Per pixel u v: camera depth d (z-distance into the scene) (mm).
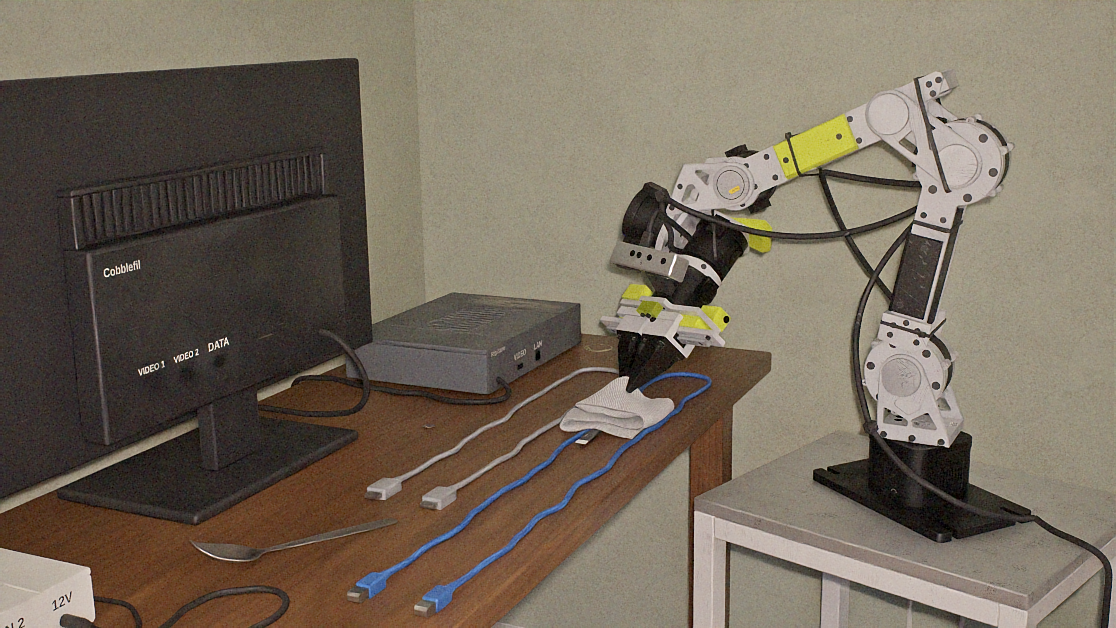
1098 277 1566
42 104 1029
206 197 1190
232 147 1244
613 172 1812
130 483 1207
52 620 911
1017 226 1594
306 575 1029
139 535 1115
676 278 1342
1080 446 1618
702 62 1722
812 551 1310
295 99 1329
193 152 1195
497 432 1374
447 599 970
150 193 1125
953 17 1573
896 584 1249
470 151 1904
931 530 1278
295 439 1325
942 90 1262
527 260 1902
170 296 1139
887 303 1684
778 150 1344
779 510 1362
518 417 1424
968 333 1647
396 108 1873
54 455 1071
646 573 1929
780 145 1342
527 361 1585
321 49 1695
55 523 1145
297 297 1310
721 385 1533
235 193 1227
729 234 1419
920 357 1322
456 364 1506
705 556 1408
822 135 1318
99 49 1343
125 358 1095
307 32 1665
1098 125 1529
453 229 1945
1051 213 1573
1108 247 1554
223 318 1207
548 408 1455
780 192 1714
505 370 1532
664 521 1897
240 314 1229
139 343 1108
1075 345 1594
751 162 1366
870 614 1788
